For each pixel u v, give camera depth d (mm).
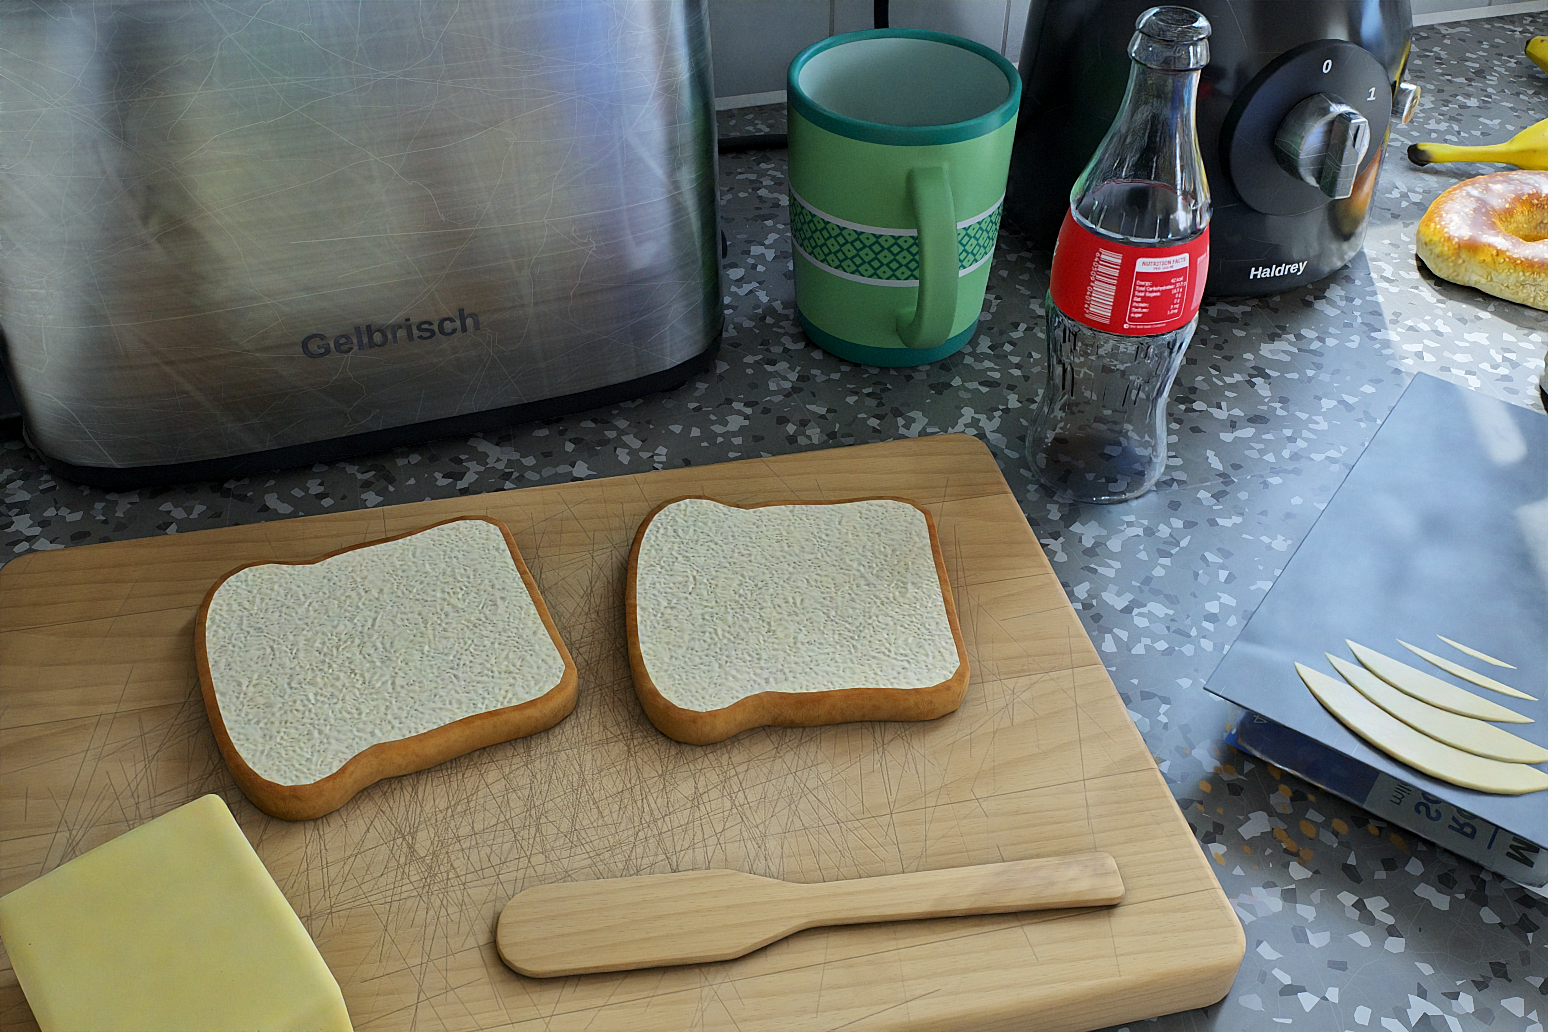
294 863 403
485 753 433
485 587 468
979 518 515
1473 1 894
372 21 462
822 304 605
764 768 430
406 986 376
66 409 518
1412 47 865
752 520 494
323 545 499
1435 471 520
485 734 430
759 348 625
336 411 541
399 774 425
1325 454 577
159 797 419
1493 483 515
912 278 581
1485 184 687
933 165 547
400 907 393
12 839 408
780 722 440
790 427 584
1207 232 492
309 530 505
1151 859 408
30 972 342
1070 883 397
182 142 465
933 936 389
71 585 483
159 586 483
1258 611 466
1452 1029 393
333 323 519
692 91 525
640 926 385
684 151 534
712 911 388
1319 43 576
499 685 437
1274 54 578
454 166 498
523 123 497
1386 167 754
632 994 375
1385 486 513
